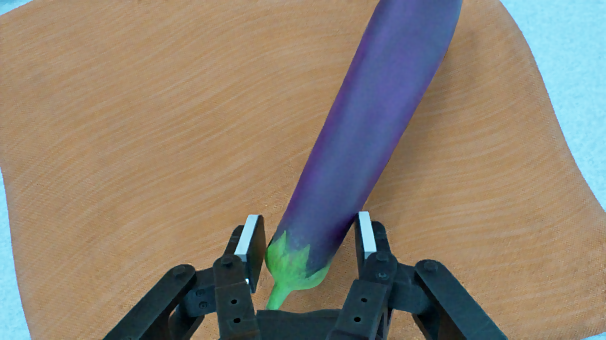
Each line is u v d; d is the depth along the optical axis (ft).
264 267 0.703
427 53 0.647
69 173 0.755
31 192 0.749
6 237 0.734
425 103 0.763
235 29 0.815
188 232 0.722
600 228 0.696
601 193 0.713
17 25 0.836
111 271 0.710
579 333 0.658
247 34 0.811
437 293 0.436
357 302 0.408
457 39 0.791
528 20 0.798
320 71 0.786
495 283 0.682
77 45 0.819
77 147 0.767
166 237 0.722
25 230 0.733
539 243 0.694
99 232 0.727
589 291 0.673
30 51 0.820
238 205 0.731
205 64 0.799
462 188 0.722
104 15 0.833
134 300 0.697
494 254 0.693
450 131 0.748
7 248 0.729
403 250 0.701
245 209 0.728
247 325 0.387
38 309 0.699
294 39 0.805
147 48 0.812
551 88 0.763
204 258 0.711
